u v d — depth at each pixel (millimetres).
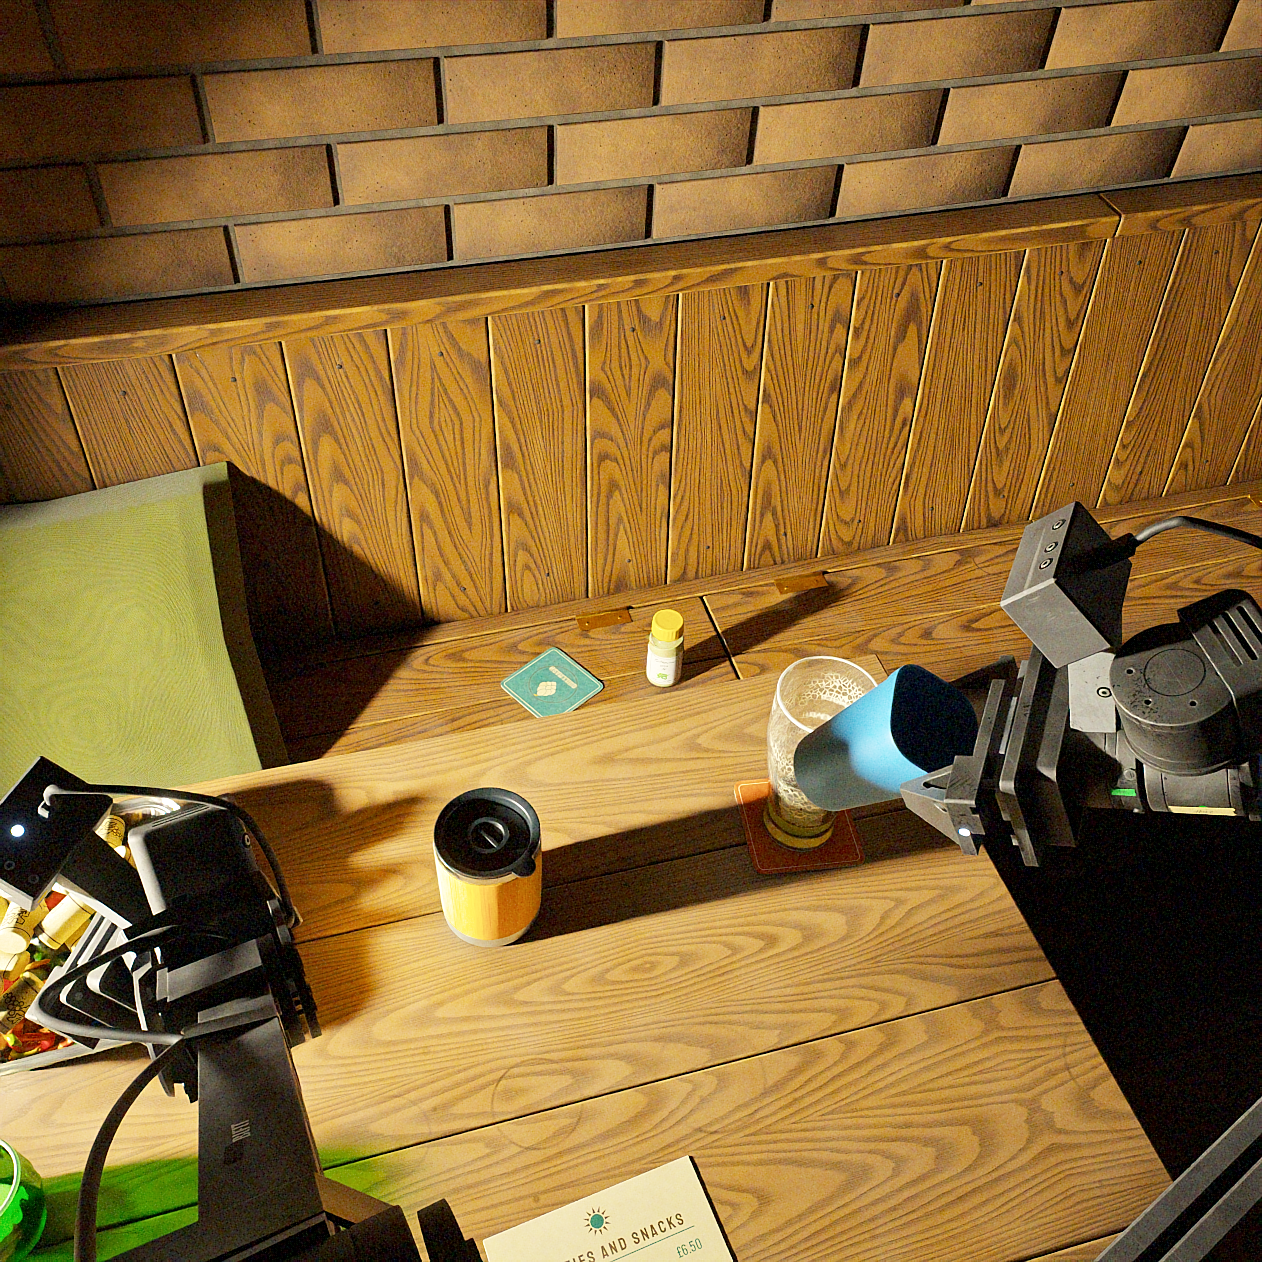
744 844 1038
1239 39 1438
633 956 960
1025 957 974
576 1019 923
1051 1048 924
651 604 1648
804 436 1585
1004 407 1651
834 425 1595
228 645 1359
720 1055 908
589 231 1373
